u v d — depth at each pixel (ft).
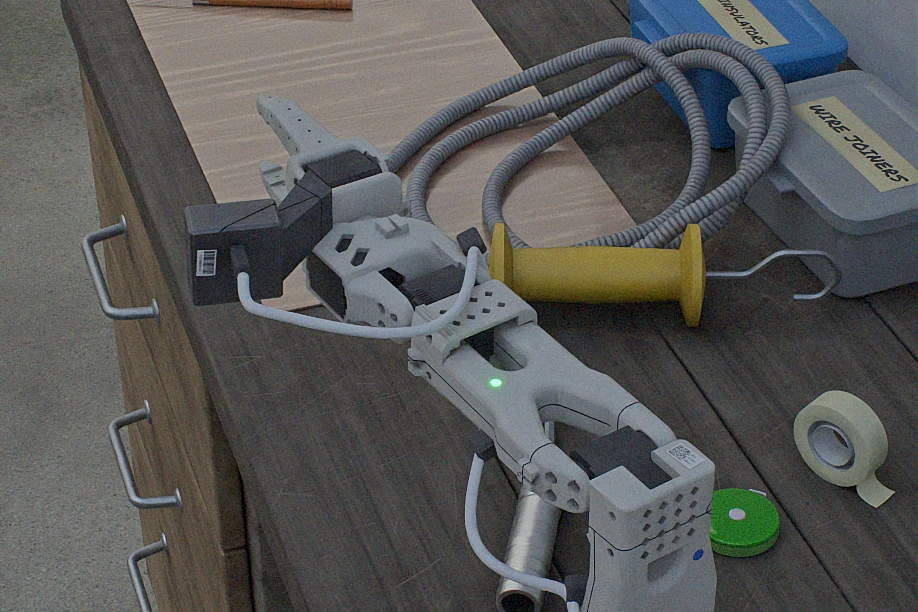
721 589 3.806
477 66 5.357
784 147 4.575
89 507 8.198
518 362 3.038
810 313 4.492
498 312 3.035
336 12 5.602
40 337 9.105
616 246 4.511
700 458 2.779
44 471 8.376
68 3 5.685
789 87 4.786
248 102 5.222
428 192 4.878
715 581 2.905
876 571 3.840
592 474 2.793
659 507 2.747
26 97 10.787
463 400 2.980
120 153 5.182
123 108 5.220
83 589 7.823
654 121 5.144
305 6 5.605
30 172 10.198
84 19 5.602
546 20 5.571
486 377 2.956
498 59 5.386
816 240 4.522
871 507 3.983
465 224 4.768
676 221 4.454
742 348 4.393
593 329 4.452
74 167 10.231
